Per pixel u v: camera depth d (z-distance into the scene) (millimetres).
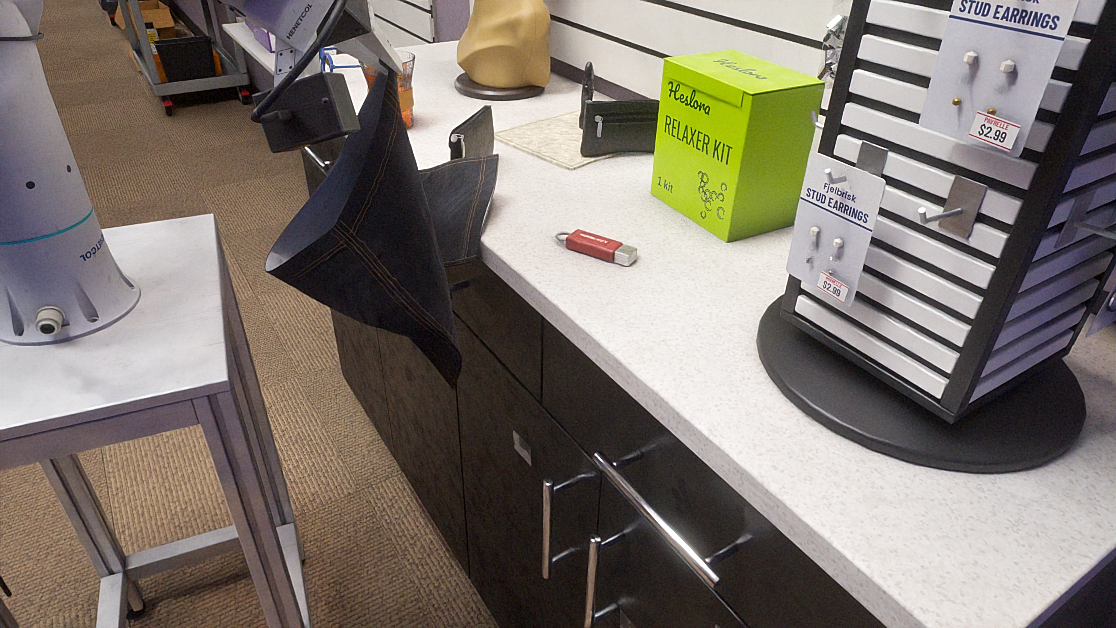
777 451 551
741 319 703
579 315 702
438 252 815
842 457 547
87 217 813
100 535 1271
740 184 797
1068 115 410
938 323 517
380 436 1842
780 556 558
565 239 816
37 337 807
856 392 586
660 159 908
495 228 854
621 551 791
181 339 825
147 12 5019
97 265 832
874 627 493
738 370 635
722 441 559
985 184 467
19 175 733
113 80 4369
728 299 733
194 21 5239
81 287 818
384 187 768
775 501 518
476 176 890
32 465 1732
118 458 1758
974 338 497
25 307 797
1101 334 695
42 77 740
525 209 899
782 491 517
